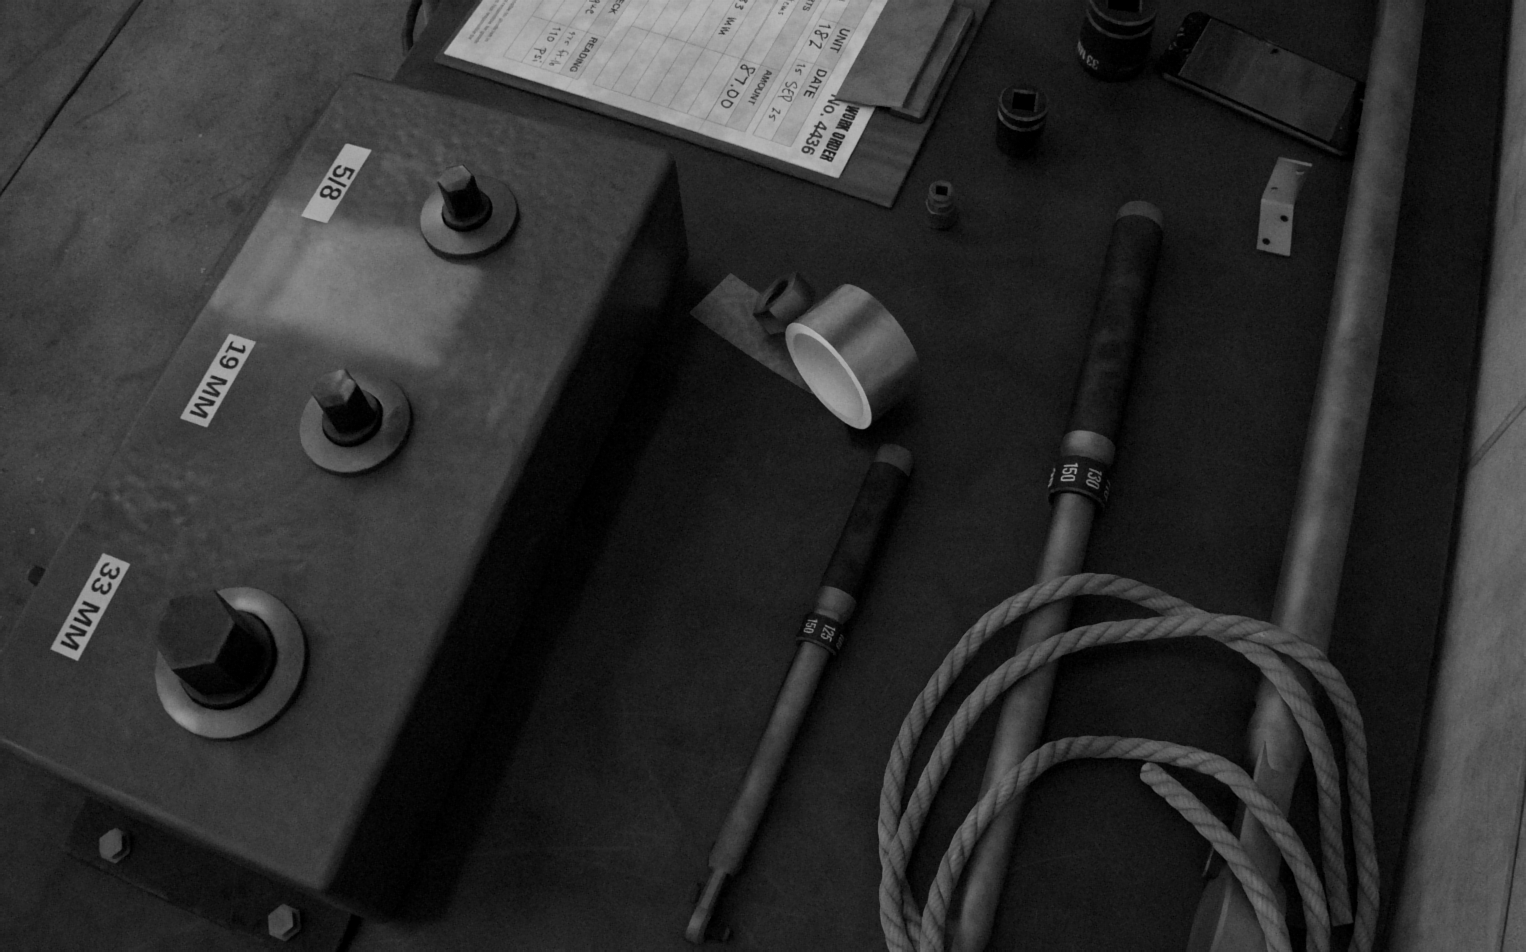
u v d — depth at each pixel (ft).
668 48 2.866
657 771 2.205
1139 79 2.823
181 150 6.611
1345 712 2.086
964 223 2.665
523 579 2.215
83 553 2.018
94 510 2.051
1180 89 2.810
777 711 2.186
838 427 2.473
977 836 2.035
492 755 2.222
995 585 2.333
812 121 2.768
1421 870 2.052
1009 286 2.598
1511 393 2.300
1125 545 2.359
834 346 2.288
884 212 2.681
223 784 1.857
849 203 2.692
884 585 2.338
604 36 2.887
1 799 2.196
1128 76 2.807
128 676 1.930
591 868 2.138
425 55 2.900
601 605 2.334
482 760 2.218
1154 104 2.792
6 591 5.573
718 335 2.565
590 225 2.260
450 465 2.070
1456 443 2.431
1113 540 2.364
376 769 1.868
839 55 2.846
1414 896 2.044
